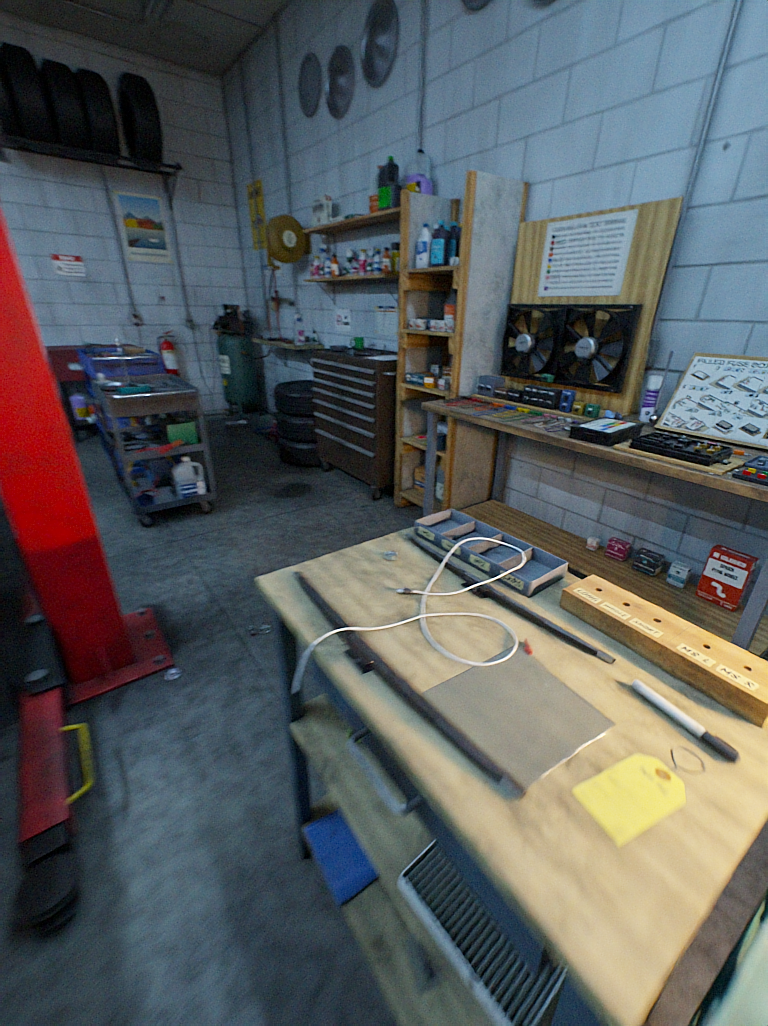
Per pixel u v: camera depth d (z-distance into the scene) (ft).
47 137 12.640
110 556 8.659
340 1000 3.238
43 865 3.624
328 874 3.485
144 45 14.045
